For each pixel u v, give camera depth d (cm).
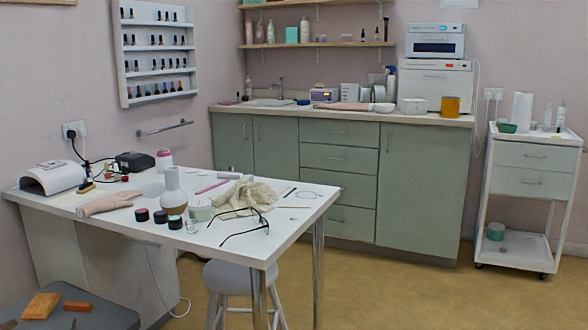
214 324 152.2
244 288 133.0
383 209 226.5
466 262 231.5
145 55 200.1
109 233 144.2
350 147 224.7
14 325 106.5
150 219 113.6
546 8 204.5
